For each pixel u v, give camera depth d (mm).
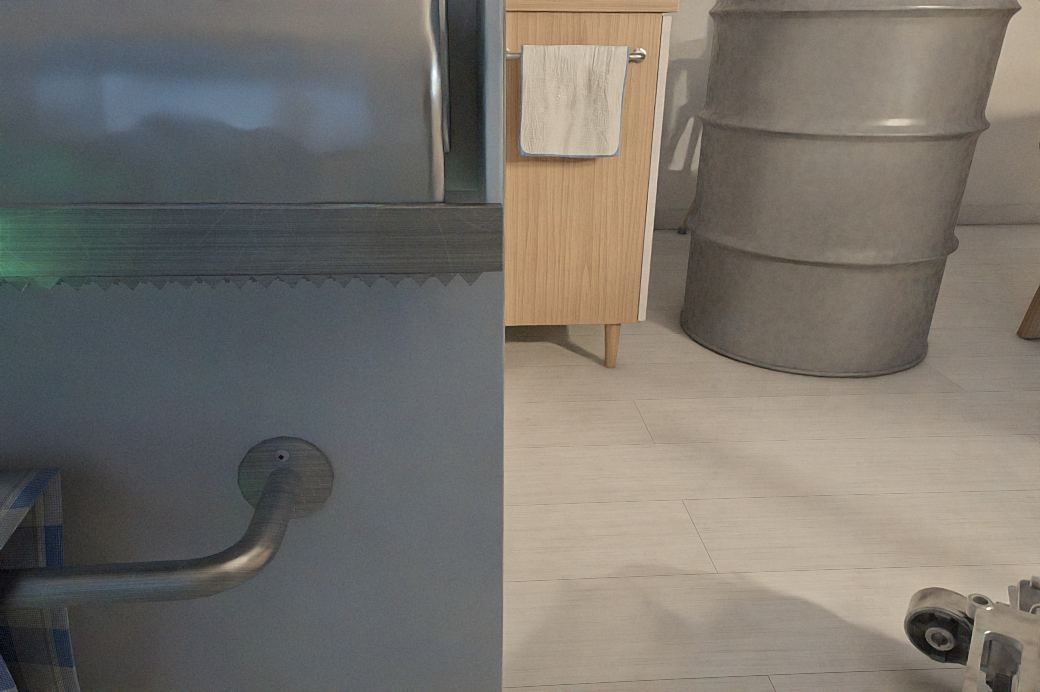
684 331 2036
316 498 278
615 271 1675
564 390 1697
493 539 297
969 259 2692
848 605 1077
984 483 1371
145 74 165
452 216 175
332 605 303
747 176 1718
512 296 1680
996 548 1202
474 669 322
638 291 1698
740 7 1636
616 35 1485
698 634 1021
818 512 1281
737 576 1129
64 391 259
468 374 268
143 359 256
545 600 1076
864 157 1585
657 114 1551
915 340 1810
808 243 1679
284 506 254
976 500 1322
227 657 309
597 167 1582
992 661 883
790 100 1603
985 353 1917
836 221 1644
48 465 269
